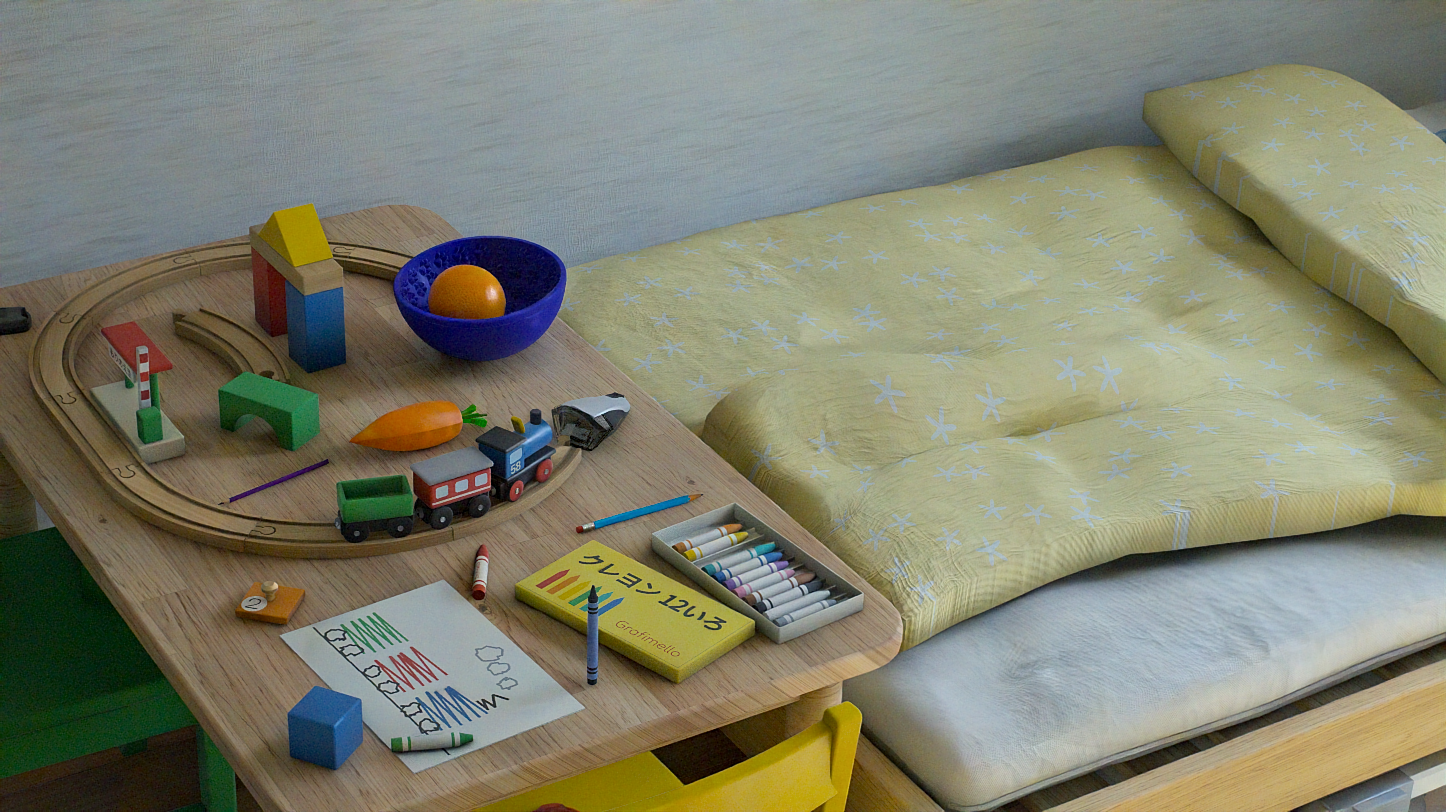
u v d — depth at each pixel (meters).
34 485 2.386
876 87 3.237
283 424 2.433
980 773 2.355
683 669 2.144
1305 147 3.184
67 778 2.821
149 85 2.729
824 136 3.228
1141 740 2.448
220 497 2.371
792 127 3.196
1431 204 3.040
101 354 2.590
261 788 2.017
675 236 3.175
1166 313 2.958
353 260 2.754
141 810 2.779
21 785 2.809
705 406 2.727
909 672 2.459
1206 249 3.112
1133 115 3.487
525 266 2.648
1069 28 3.360
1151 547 2.607
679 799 2.007
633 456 2.455
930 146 3.325
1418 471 2.681
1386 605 2.589
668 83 3.071
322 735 2.023
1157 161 3.294
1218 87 3.319
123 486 2.363
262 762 2.042
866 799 2.412
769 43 3.122
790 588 2.255
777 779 2.062
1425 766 2.669
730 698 2.137
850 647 2.201
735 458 2.617
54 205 2.733
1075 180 3.215
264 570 2.272
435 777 2.033
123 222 2.782
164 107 2.749
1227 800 2.491
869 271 3.000
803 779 2.086
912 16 3.218
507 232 3.045
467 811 2.116
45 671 2.490
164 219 2.806
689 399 2.748
